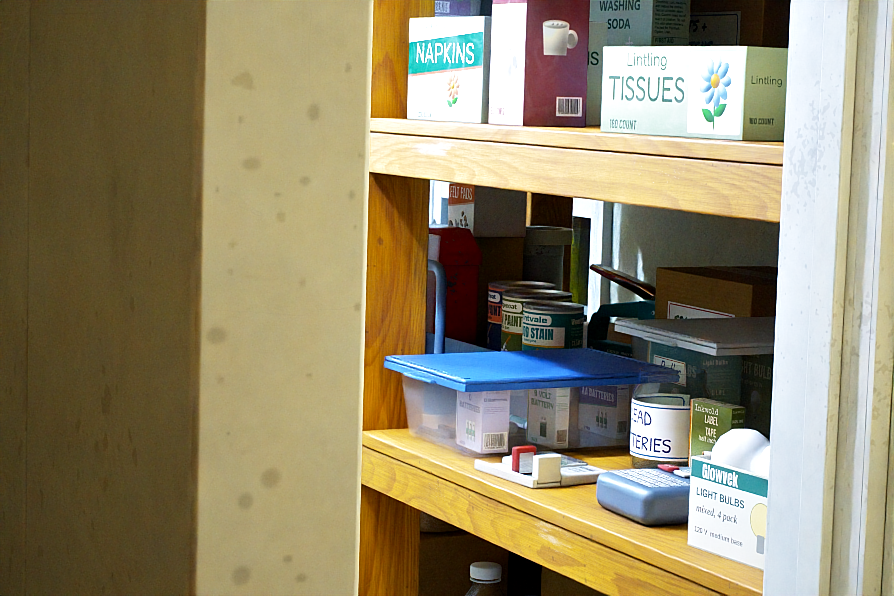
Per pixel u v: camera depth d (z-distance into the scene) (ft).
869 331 4.949
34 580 1.526
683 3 9.043
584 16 7.294
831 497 5.078
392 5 8.015
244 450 1.225
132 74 1.291
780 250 5.293
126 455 1.319
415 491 7.709
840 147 4.978
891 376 4.963
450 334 10.730
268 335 1.224
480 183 7.183
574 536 6.648
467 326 10.770
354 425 1.256
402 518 8.282
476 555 10.208
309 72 1.218
